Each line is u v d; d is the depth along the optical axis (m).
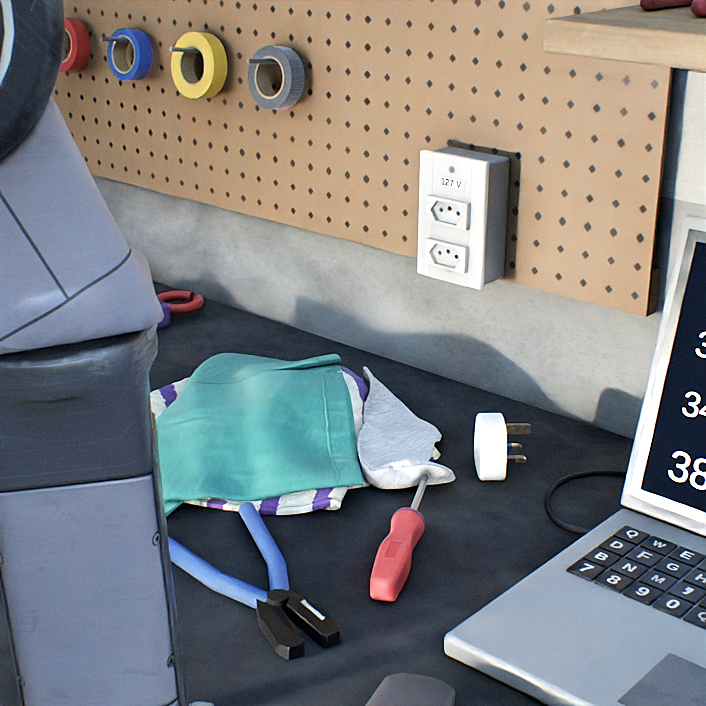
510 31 1.070
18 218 0.324
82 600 0.373
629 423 1.122
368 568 0.908
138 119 1.440
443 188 1.112
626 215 1.043
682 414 0.918
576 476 1.040
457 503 1.000
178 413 1.060
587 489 1.023
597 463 1.068
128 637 0.381
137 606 0.377
